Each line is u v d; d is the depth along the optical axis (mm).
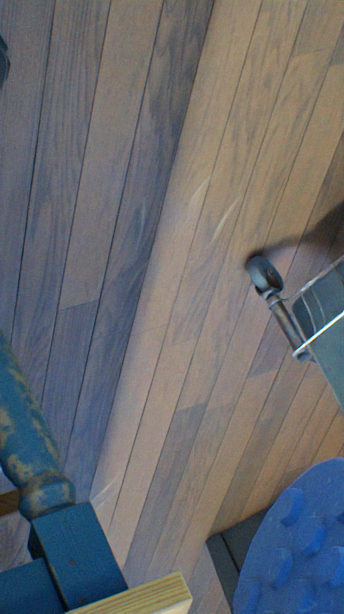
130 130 2209
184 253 2587
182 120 2246
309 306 2625
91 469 3191
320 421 3545
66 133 2146
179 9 2023
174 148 2300
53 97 2063
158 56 2089
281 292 2879
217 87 2214
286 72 2260
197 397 3119
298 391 3331
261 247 2691
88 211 2343
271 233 2663
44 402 2830
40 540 1777
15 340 2583
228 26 2102
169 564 3937
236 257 2681
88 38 1990
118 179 2304
